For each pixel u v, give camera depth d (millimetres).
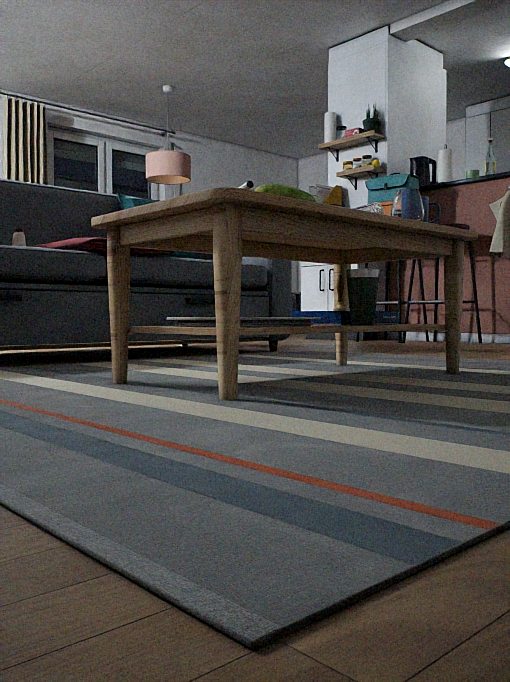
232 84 5882
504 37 4869
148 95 6166
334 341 4496
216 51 5143
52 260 2338
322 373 1895
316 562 436
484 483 641
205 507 563
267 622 349
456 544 469
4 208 2885
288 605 371
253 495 600
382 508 559
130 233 1551
